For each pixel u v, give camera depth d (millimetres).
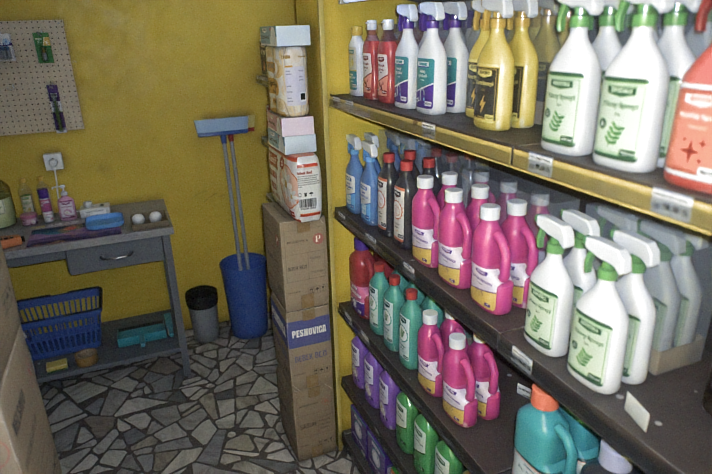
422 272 1484
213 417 2661
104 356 2856
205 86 3040
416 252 1543
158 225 2662
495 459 1376
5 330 980
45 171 2873
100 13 2743
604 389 976
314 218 1981
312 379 2250
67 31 2715
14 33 2618
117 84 2872
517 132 1168
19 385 1001
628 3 826
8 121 2721
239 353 3178
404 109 1524
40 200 2737
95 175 2971
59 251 2533
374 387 2063
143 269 3230
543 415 1171
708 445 860
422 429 1710
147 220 2762
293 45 1826
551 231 1047
